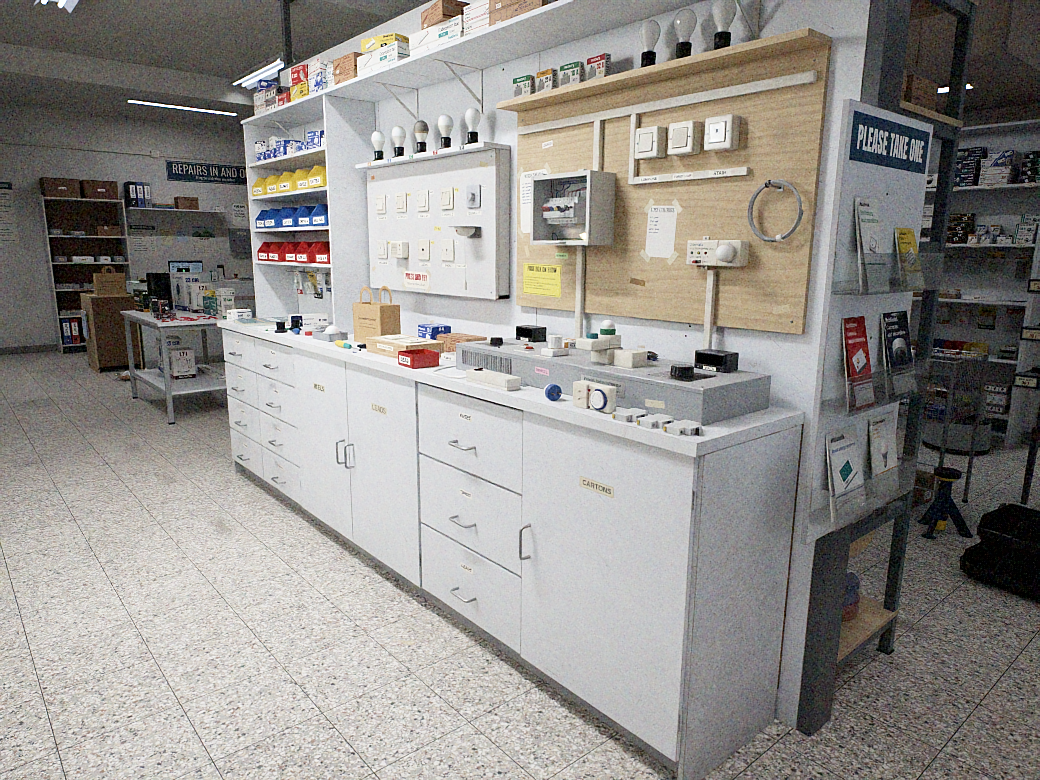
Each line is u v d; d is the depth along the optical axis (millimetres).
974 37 3452
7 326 8341
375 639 2354
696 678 1645
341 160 3134
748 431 1619
